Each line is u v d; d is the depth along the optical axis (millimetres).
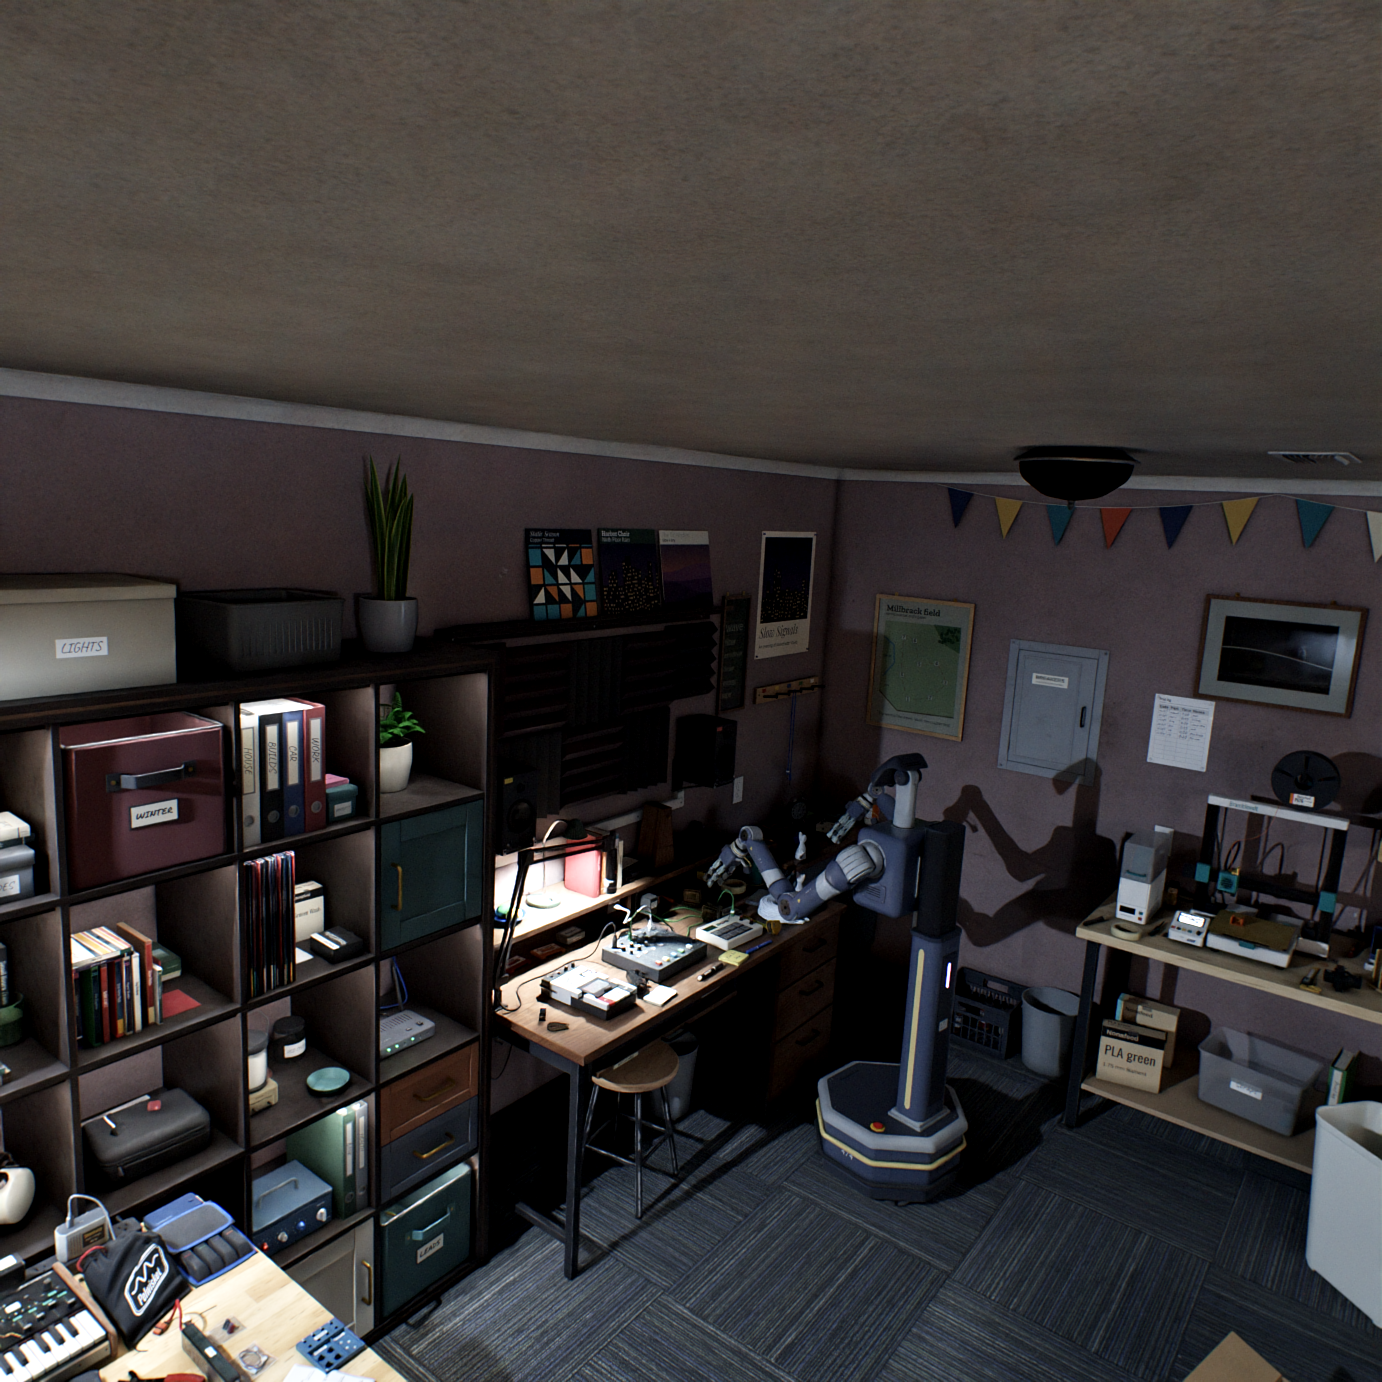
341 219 774
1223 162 558
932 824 3314
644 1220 3245
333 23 446
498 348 1420
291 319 1261
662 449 3744
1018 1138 3777
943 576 4593
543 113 538
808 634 4854
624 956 3318
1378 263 747
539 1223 3041
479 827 2763
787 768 4777
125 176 691
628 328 1199
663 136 563
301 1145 2708
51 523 2213
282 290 1073
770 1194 3399
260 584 2616
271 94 531
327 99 534
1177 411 1758
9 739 2003
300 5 431
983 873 4623
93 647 1956
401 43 462
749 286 935
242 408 2492
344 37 459
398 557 2606
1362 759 3689
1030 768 4436
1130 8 397
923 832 3355
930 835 3255
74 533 2252
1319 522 3678
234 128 586
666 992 3171
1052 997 4381
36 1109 2124
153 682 2052
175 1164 2266
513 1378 2641
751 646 4479
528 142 583
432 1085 2768
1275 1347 2869
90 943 2103
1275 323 979
